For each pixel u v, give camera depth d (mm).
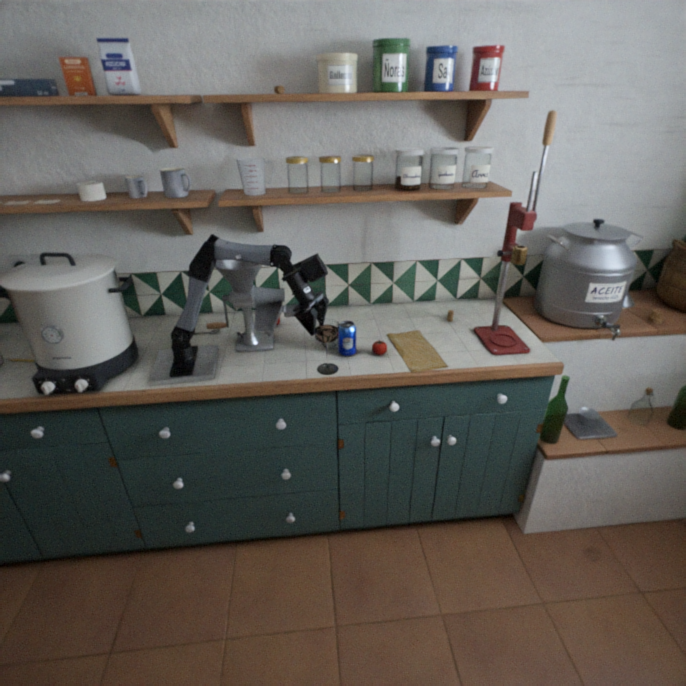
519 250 1503
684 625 1643
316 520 1865
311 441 1653
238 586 1788
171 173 1545
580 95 1699
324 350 1670
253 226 1811
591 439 1813
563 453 1746
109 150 1626
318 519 1863
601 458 1793
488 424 1702
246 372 1545
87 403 1440
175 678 1511
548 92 1682
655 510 1993
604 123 1757
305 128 1656
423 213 1856
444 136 1719
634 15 1590
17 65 1478
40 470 1589
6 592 1779
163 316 1937
